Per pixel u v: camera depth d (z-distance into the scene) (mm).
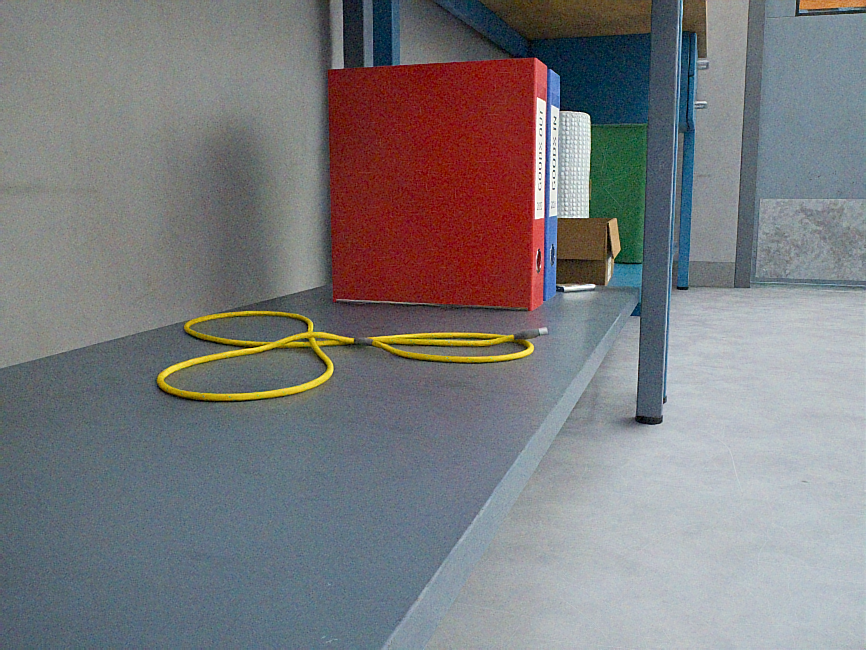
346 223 1100
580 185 1929
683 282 2989
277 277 1251
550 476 1057
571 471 1076
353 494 416
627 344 1950
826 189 3010
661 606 724
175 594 312
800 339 2005
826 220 3026
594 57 2487
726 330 2137
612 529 891
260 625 290
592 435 1232
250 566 336
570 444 1190
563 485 1025
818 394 1468
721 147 2989
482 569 799
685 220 2951
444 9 1946
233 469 453
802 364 1720
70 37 818
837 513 927
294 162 1283
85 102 844
